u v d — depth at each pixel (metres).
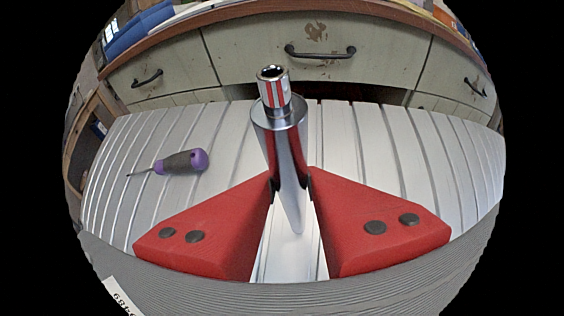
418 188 0.199
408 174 0.213
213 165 0.256
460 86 0.278
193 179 0.246
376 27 0.248
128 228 0.204
